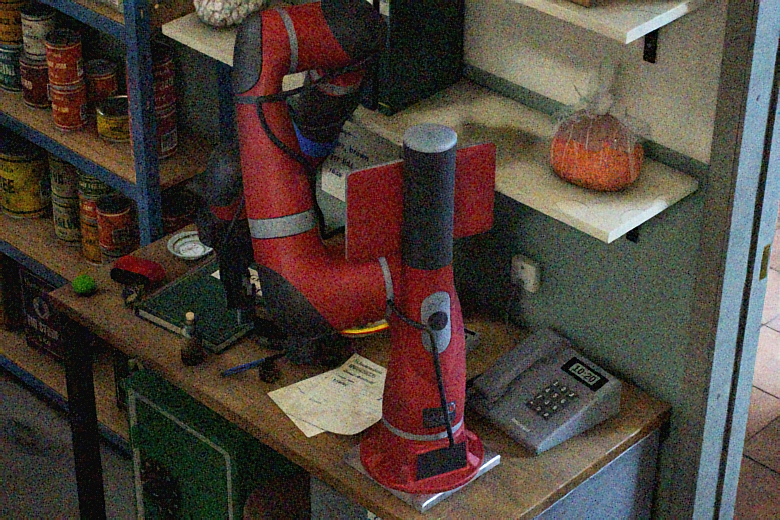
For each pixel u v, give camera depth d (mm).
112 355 4137
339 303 2791
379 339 3319
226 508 3525
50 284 4239
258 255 2786
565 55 3022
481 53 3163
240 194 3080
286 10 2744
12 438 4283
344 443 3054
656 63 2887
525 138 3023
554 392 3097
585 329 3242
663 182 2899
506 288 3353
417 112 3100
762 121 2845
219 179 3069
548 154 2976
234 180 3064
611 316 3181
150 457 3666
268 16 2730
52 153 4055
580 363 3138
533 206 2861
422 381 2857
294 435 3071
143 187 3658
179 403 3545
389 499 2929
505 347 3301
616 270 3129
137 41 3479
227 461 3449
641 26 2607
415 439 2903
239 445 3433
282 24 2722
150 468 3672
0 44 3966
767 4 2713
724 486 3256
